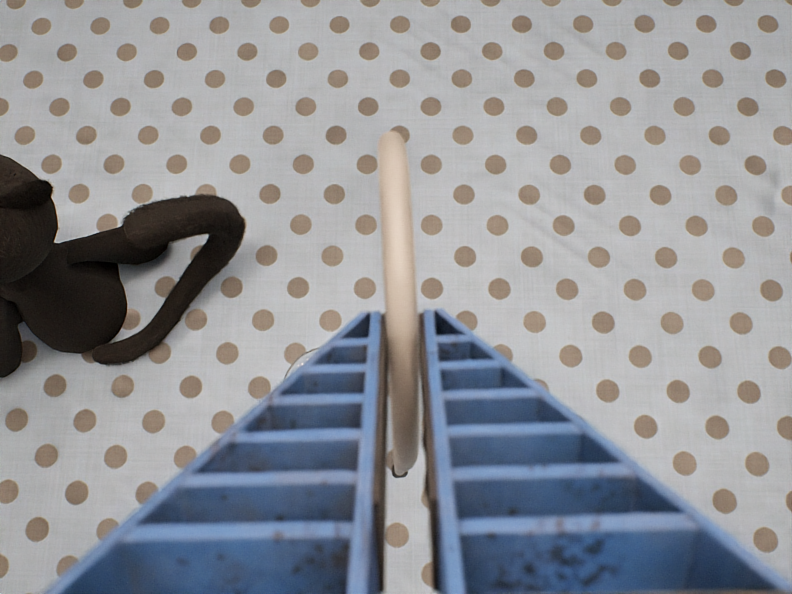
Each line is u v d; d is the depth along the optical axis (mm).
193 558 89
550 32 722
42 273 524
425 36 724
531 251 665
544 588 90
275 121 704
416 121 701
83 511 616
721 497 607
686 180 679
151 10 739
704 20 721
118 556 88
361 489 94
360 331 144
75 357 650
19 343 604
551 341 643
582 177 682
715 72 706
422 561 600
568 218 672
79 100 715
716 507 605
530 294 655
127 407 638
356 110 705
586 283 656
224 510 99
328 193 684
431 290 658
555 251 664
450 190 682
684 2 727
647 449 618
